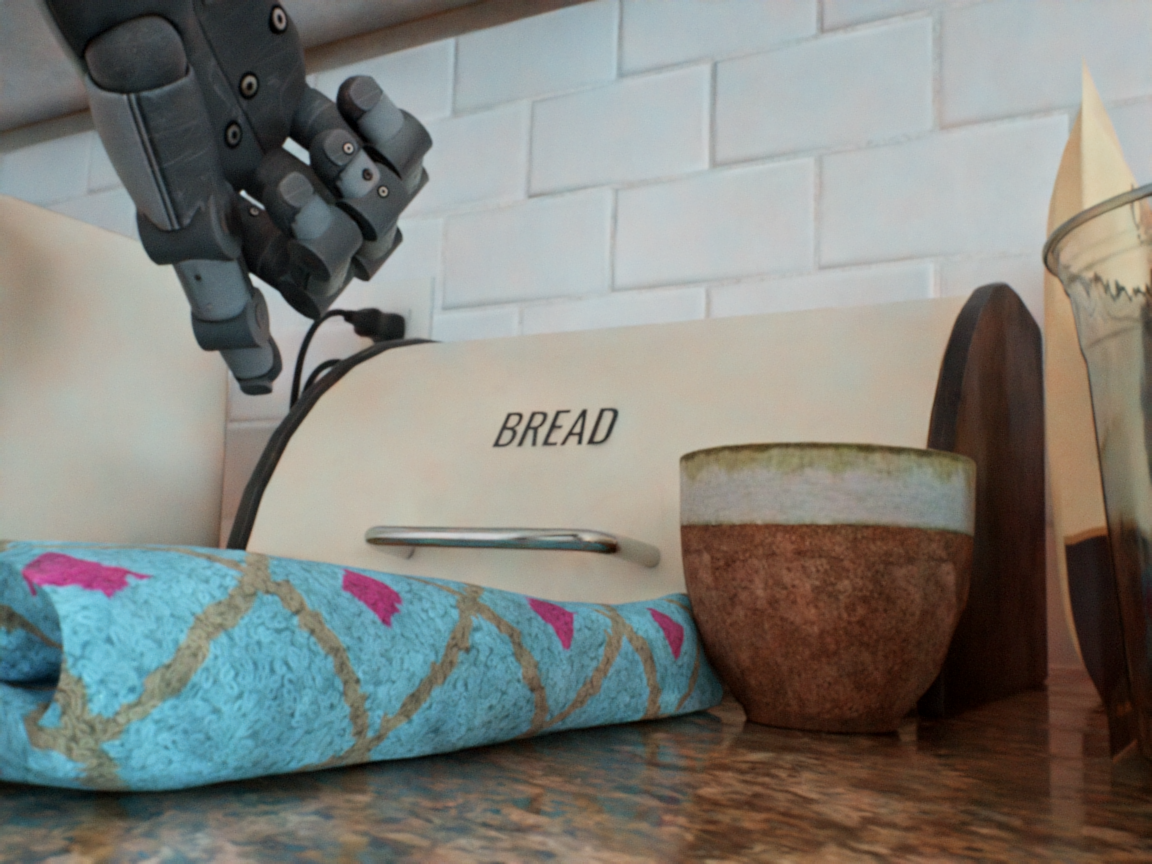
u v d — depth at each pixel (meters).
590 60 0.830
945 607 0.303
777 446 0.299
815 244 0.721
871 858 0.161
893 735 0.307
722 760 0.247
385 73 0.935
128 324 0.533
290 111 0.355
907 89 0.703
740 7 0.771
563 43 0.845
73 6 0.281
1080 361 0.293
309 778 0.204
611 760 0.240
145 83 0.293
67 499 0.500
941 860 0.162
